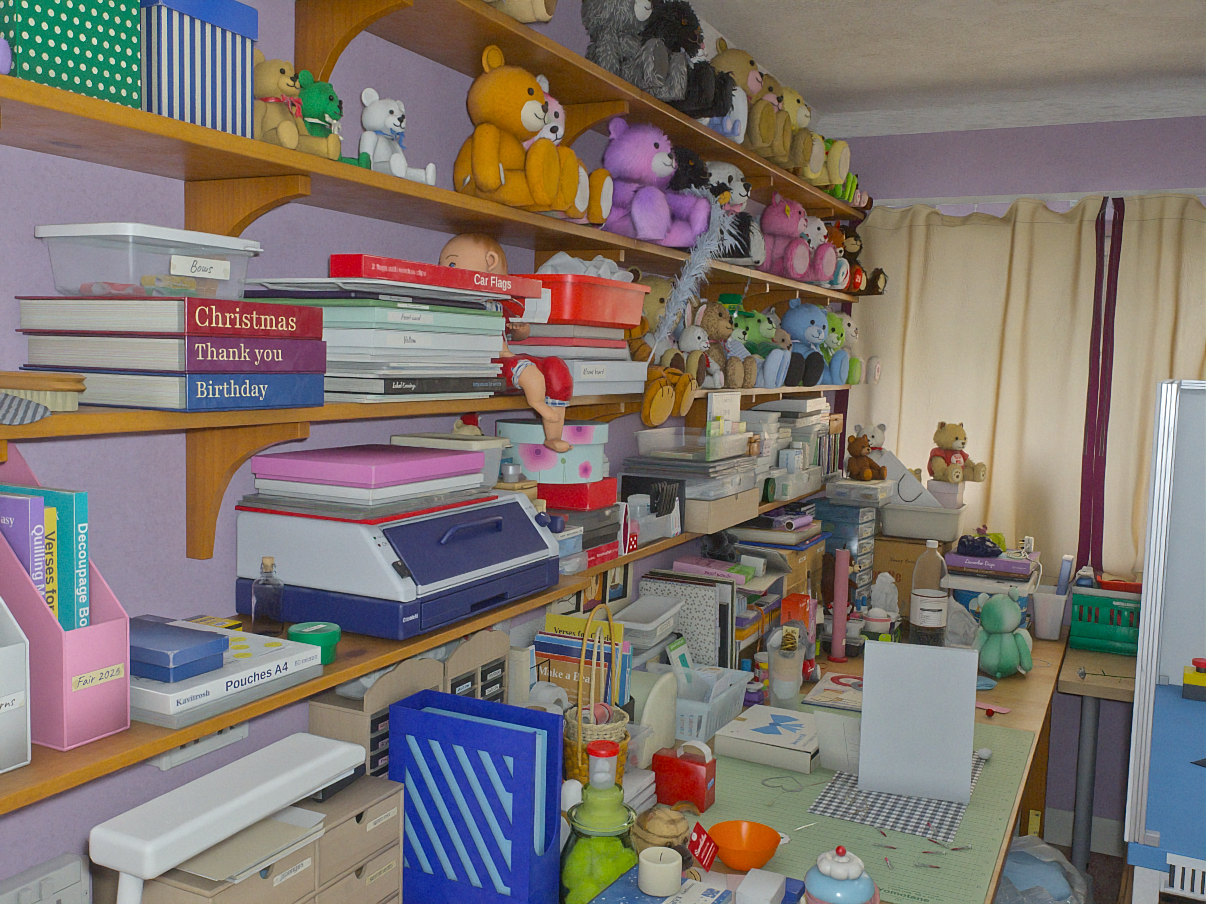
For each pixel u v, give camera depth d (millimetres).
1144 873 1596
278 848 1302
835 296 3452
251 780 979
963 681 2091
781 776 2223
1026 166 3595
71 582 1048
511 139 1698
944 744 2110
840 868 1516
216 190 1363
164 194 1363
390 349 1411
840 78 3355
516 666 1956
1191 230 3326
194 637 1137
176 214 1382
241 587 1483
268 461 1468
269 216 1527
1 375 1049
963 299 3618
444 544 1493
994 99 3564
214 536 1428
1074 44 2936
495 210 1643
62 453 1257
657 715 2276
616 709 1995
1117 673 3125
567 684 2155
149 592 1382
